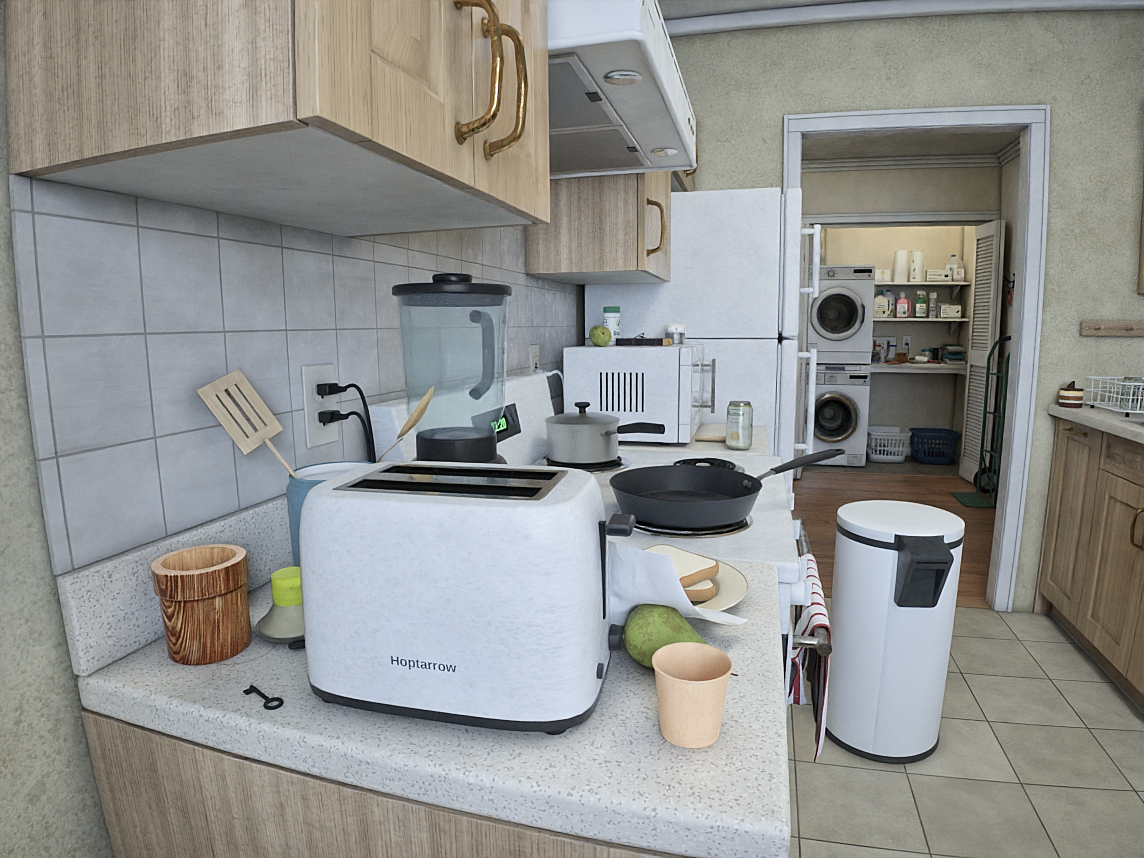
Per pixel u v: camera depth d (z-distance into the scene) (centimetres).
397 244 109.2
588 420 144.2
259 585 78.3
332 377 93.0
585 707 50.0
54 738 54.5
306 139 45.7
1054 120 235.9
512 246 160.2
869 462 575.6
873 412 606.8
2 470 50.6
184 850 55.7
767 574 81.7
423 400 70.5
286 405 84.2
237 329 75.4
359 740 48.6
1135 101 226.2
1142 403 221.9
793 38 258.6
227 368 74.1
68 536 55.6
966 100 244.1
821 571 321.0
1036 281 245.6
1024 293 248.2
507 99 72.2
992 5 231.3
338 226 85.7
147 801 56.0
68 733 55.9
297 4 40.1
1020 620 257.4
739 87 267.5
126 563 60.3
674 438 168.3
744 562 86.1
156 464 65.0
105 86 45.3
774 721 50.6
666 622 58.1
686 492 117.5
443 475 60.5
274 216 76.4
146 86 44.2
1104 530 211.3
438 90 56.7
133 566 61.0
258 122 42.0
